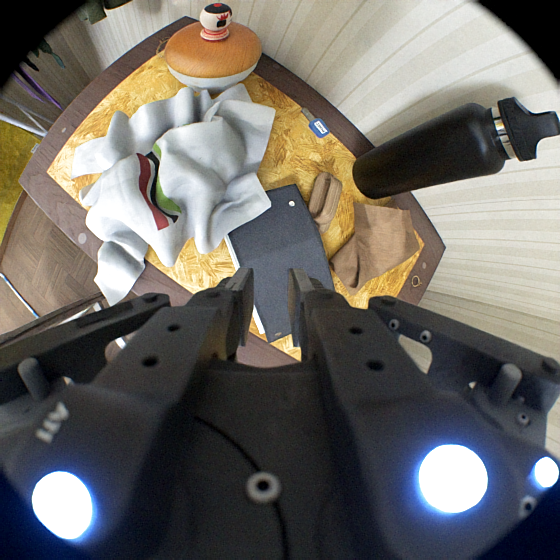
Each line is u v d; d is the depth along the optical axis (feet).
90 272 2.716
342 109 0.880
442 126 0.430
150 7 0.447
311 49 0.611
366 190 0.906
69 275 2.582
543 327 0.771
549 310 0.714
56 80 1.075
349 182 0.952
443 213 1.034
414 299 1.195
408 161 0.608
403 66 0.474
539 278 0.686
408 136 0.574
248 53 0.507
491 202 0.698
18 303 2.177
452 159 0.458
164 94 0.644
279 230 0.784
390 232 0.951
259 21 0.533
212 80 0.551
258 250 0.759
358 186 0.926
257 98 0.767
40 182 0.523
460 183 0.774
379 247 1.003
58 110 1.568
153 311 0.167
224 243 0.833
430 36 0.290
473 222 0.894
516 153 0.281
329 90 0.805
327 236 0.956
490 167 0.378
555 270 0.546
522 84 0.189
